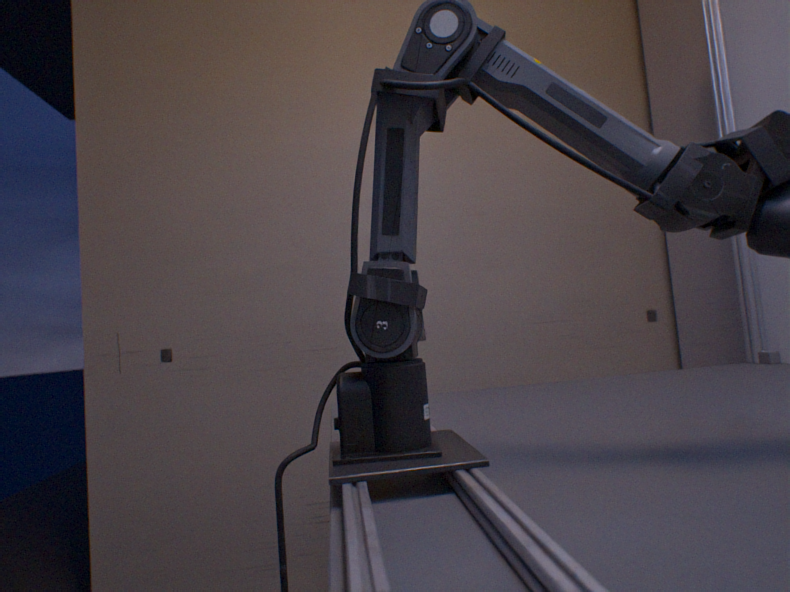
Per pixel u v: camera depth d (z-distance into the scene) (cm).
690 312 161.6
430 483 46.0
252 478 163.8
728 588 25.4
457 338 173.6
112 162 168.0
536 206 180.1
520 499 40.1
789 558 27.8
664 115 167.2
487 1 184.8
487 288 176.0
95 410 161.2
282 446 165.5
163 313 165.5
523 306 176.6
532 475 45.9
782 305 107.9
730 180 42.3
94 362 162.3
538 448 55.1
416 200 50.2
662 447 51.6
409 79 46.3
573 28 187.0
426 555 31.7
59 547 228.6
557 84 46.1
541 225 179.7
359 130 176.5
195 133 171.2
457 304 174.6
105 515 158.9
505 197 179.3
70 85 370.2
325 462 166.3
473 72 46.9
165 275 166.5
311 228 172.2
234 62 174.4
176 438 162.7
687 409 69.1
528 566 27.6
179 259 167.4
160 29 173.1
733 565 27.5
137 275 165.7
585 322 178.2
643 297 180.9
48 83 365.0
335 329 170.1
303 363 168.2
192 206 169.2
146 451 161.5
